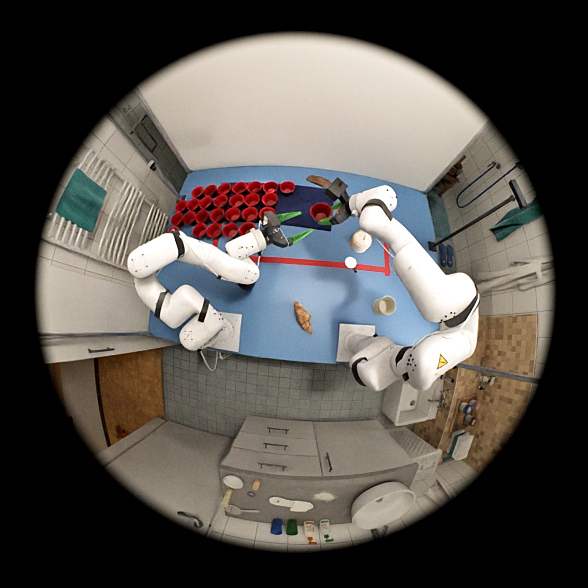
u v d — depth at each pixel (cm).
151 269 41.3
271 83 46.2
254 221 92.8
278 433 117.6
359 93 47.0
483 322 117.7
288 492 65.5
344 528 55.2
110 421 139.7
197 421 147.9
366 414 150.5
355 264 91.2
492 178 98.1
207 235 93.5
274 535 50.4
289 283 90.7
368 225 42.0
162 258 42.4
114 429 128.0
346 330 86.3
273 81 45.2
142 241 120.8
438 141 57.9
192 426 146.7
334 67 36.8
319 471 76.3
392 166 87.1
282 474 72.6
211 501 62.6
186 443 117.8
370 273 91.6
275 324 87.8
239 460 79.7
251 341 86.6
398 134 63.5
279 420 138.6
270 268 91.7
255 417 138.5
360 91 45.8
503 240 100.2
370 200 42.5
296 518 61.0
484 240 125.4
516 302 86.9
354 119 61.7
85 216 55.8
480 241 131.3
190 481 74.8
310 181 98.9
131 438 94.5
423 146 65.1
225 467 69.6
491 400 89.9
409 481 64.4
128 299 80.9
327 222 62.2
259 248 63.2
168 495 55.4
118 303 73.0
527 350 67.6
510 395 72.0
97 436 115.6
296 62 36.1
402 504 54.5
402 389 126.0
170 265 92.1
